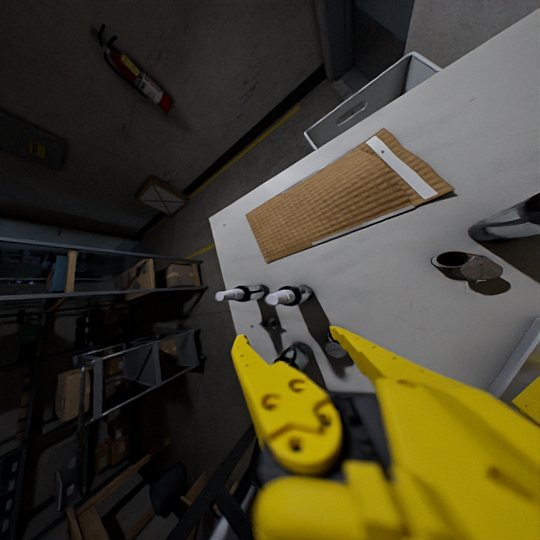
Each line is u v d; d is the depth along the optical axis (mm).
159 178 1855
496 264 144
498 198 158
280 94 1267
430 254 181
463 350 161
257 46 1004
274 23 929
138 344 1506
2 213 1964
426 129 195
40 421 1996
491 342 152
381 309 201
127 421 2309
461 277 166
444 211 179
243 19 898
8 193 1710
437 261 167
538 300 140
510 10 308
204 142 1536
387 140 210
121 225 2642
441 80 191
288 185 298
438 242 179
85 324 2437
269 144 1466
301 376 50
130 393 2416
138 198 2014
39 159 1359
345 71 1116
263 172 1472
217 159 1740
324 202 244
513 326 146
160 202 2114
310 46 1042
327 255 245
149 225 2781
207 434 1535
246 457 1267
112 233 2833
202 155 1665
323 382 230
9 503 1505
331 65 1096
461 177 174
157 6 816
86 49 906
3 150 1250
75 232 2378
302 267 266
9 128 1127
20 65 921
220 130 1454
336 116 566
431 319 176
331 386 224
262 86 1200
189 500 1333
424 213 188
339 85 1147
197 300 1844
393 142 207
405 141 205
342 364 219
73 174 1626
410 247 192
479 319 157
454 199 175
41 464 1891
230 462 700
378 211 208
